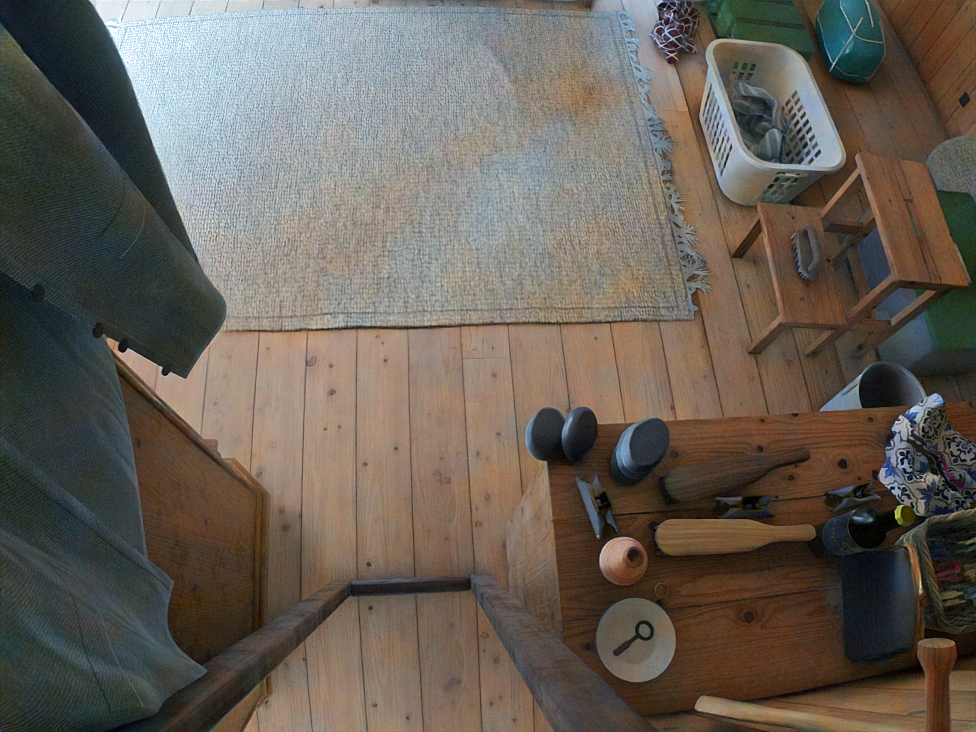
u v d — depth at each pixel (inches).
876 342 72.57
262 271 74.32
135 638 20.05
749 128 84.92
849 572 33.83
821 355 76.63
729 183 82.40
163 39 88.50
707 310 77.64
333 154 81.85
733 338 76.44
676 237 81.11
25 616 14.23
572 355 73.70
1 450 16.23
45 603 15.30
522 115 87.10
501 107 87.37
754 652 32.69
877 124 94.53
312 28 91.13
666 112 90.26
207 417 67.19
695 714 30.76
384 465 66.96
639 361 74.12
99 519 21.40
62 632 15.66
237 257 74.79
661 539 33.45
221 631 46.28
